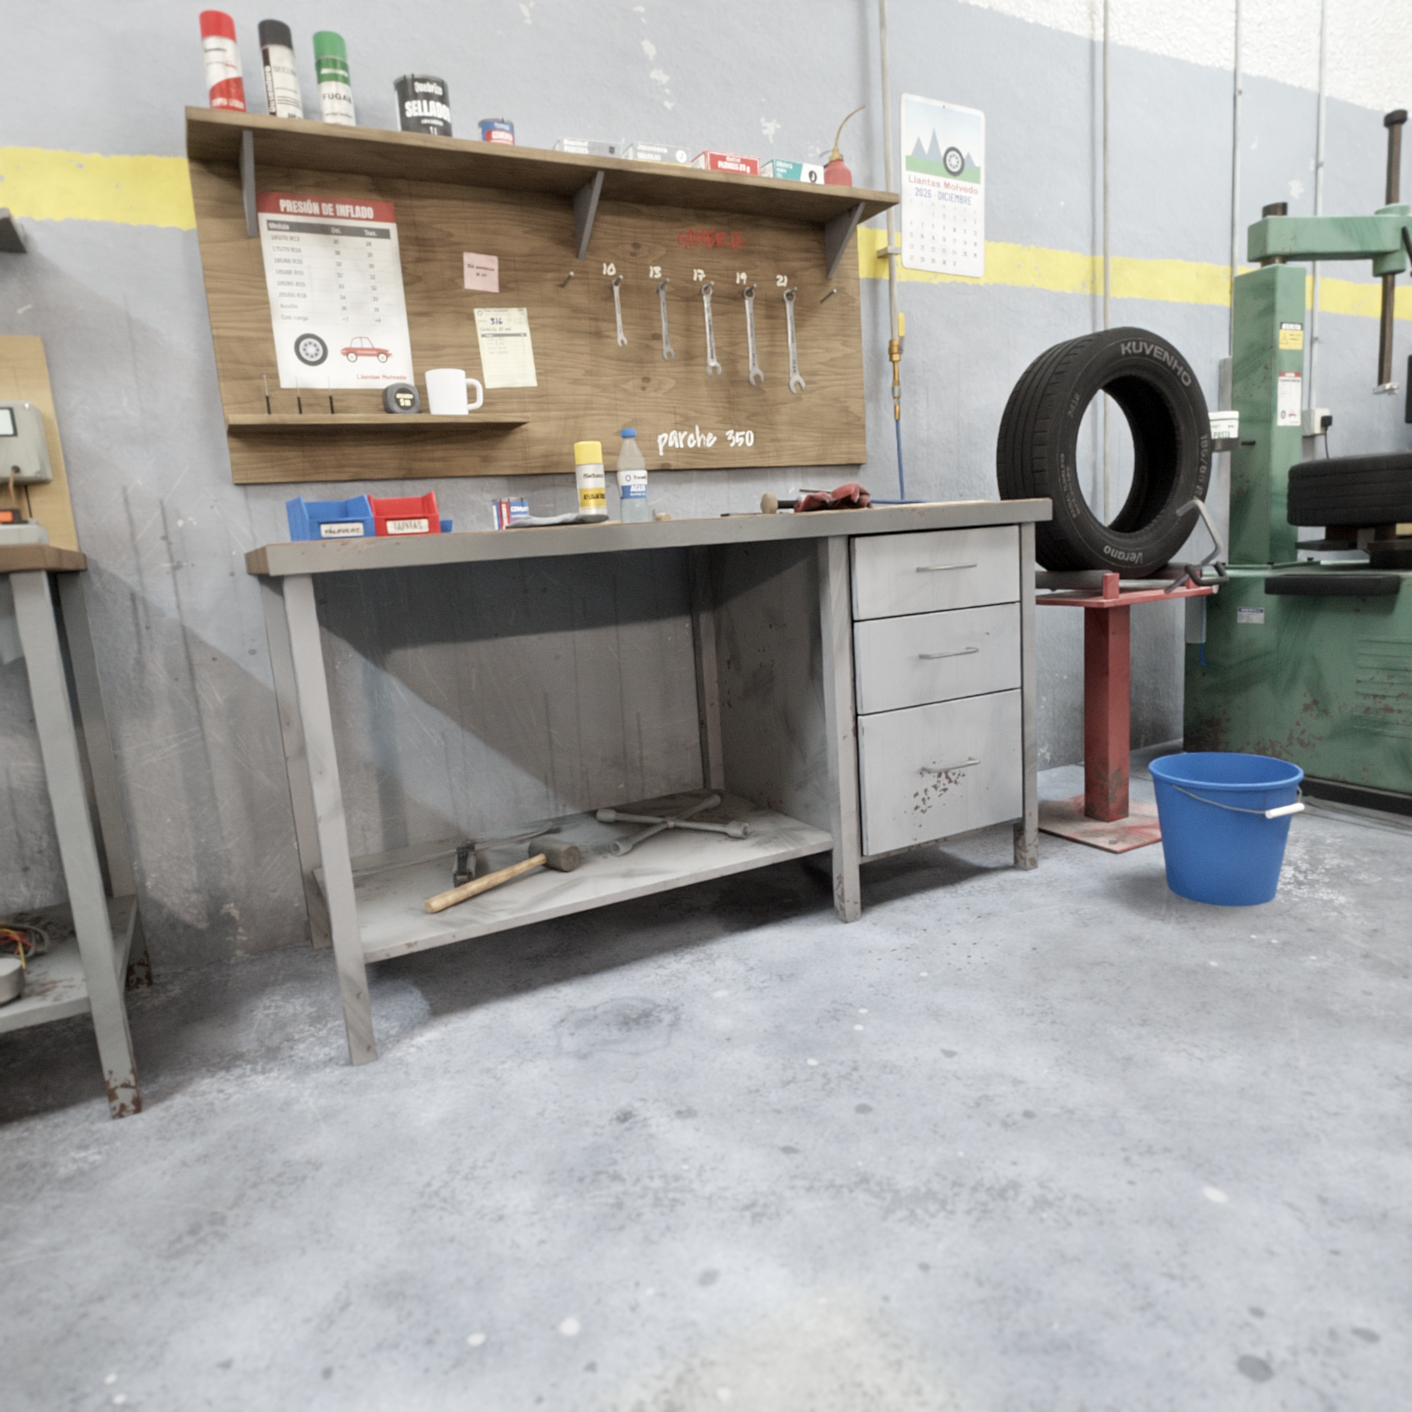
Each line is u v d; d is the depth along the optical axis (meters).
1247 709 2.867
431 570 2.212
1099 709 2.552
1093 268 3.042
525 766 2.372
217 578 2.012
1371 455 2.470
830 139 2.555
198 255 1.928
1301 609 2.685
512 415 2.106
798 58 2.484
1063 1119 1.345
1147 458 2.656
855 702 2.042
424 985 1.909
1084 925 1.975
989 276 2.854
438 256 2.117
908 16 2.621
